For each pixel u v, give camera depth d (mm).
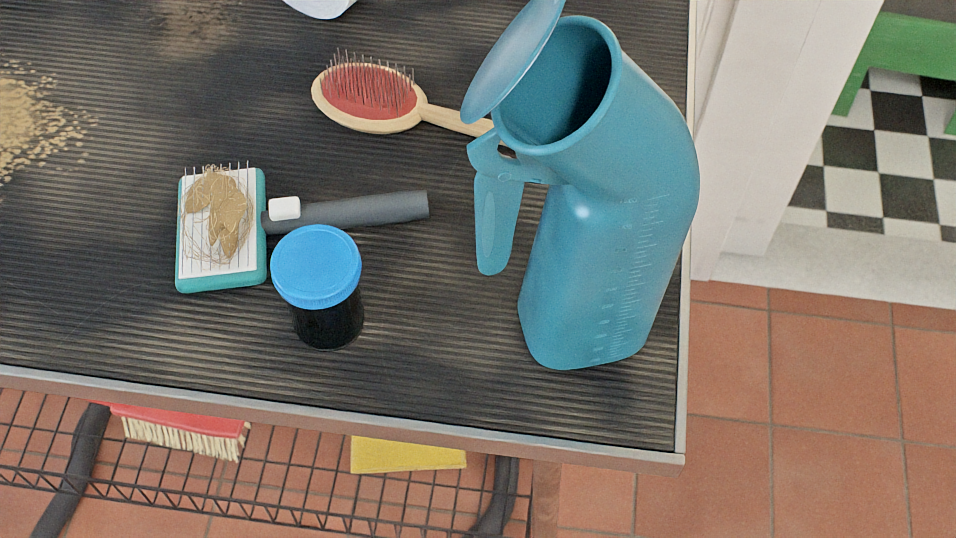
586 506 1446
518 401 665
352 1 805
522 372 676
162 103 797
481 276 716
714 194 1446
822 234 1700
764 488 1464
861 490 1464
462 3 861
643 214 526
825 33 1228
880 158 1794
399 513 1437
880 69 1909
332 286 617
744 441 1502
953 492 1463
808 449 1497
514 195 552
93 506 1434
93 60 821
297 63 822
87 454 1442
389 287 710
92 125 784
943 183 1766
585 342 640
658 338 691
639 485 1464
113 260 718
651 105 482
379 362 679
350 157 771
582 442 651
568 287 589
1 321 691
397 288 710
